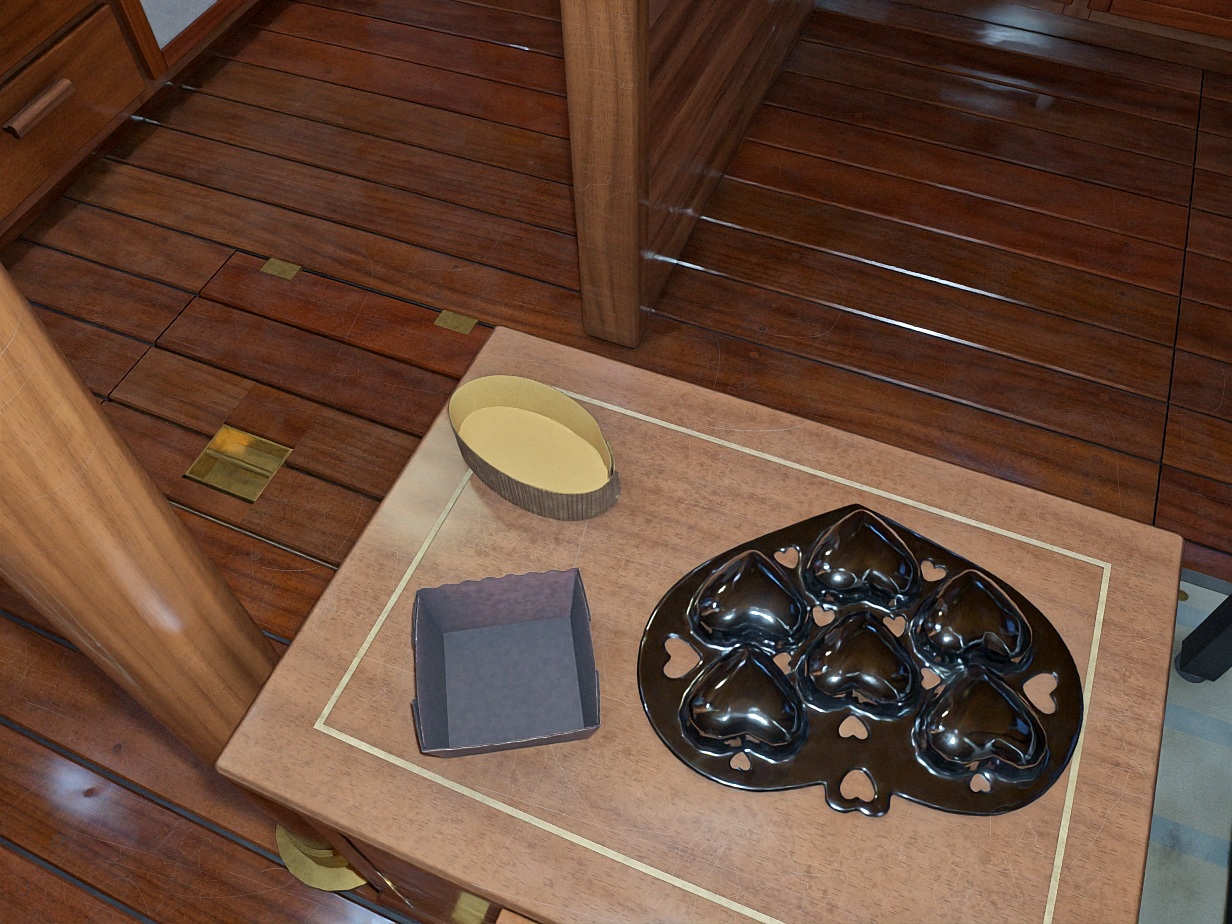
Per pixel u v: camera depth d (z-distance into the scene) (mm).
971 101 1729
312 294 1497
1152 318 1427
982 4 1850
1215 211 1557
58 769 1085
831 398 1356
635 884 559
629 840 573
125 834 1043
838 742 599
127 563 531
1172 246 1516
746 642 637
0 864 1026
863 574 639
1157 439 1303
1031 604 648
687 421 746
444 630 649
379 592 670
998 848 564
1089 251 1508
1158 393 1348
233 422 1360
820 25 1874
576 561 680
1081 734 600
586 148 1152
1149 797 578
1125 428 1315
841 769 589
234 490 1336
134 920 993
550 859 568
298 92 1794
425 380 1394
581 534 692
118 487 507
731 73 1469
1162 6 1655
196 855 1030
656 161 1256
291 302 1488
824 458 723
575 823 579
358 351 1428
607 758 601
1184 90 1742
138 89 1641
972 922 542
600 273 1311
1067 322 1426
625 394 762
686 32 1204
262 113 1761
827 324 1434
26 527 471
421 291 1493
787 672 630
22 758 1093
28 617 1194
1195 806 1026
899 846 567
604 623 653
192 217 1606
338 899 1002
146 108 1761
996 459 1292
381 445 1331
